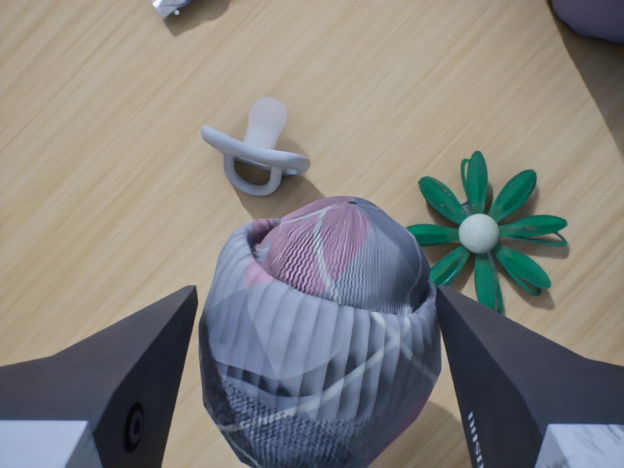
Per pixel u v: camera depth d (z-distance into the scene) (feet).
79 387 0.256
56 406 0.243
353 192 0.743
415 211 0.738
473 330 0.326
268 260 0.386
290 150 0.750
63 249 0.758
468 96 0.743
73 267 0.756
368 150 0.745
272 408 0.369
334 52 0.754
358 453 0.393
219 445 0.735
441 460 0.721
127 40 0.768
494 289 0.702
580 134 0.733
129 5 0.771
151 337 0.317
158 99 0.762
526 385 0.256
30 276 0.758
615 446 0.210
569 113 0.735
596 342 0.719
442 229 0.712
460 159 0.739
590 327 0.720
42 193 0.763
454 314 0.368
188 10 0.766
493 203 0.734
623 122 0.731
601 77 0.735
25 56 0.774
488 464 0.296
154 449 0.315
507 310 0.726
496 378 0.283
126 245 0.754
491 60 0.743
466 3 0.749
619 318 0.719
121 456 0.262
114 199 0.758
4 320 0.757
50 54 0.773
